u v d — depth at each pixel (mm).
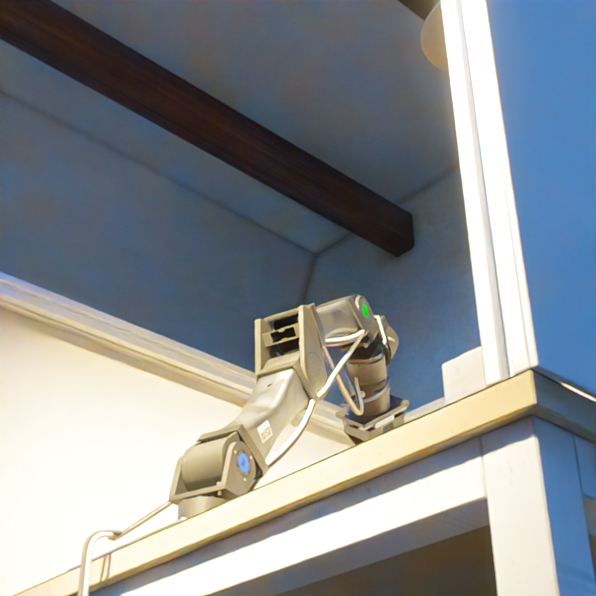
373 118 3940
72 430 1715
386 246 4214
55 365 1744
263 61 3678
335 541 820
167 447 1838
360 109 3896
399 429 794
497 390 732
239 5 3456
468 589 1077
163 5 3453
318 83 3775
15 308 1717
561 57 964
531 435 709
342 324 1554
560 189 849
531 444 706
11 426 1640
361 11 3483
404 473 788
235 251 4444
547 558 665
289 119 3940
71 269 3974
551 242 801
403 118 3941
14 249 3832
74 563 1620
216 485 1162
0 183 3797
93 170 4027
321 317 1494
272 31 3557
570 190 862
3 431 1627
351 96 3835
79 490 1679
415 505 768
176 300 4265
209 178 4242
